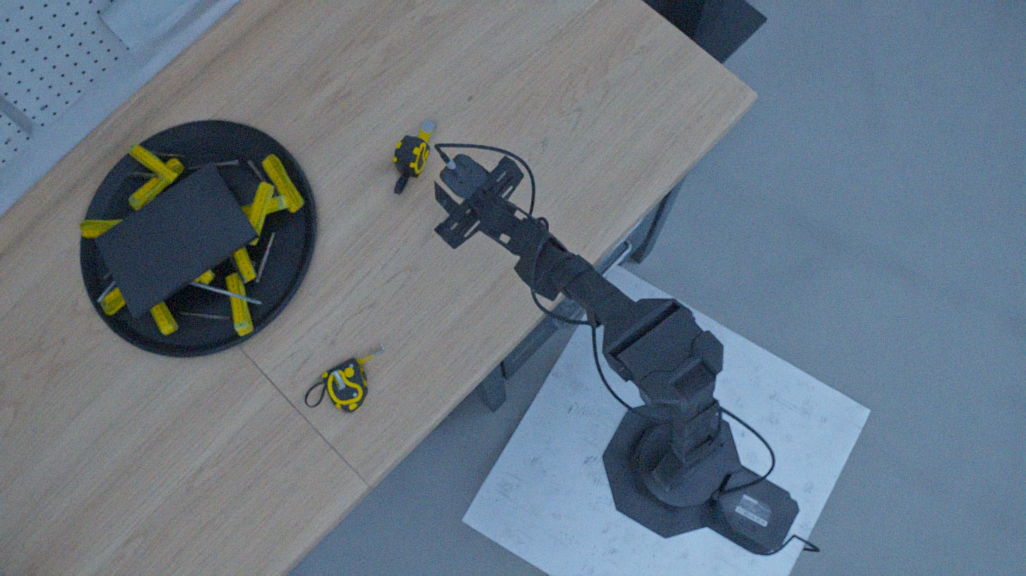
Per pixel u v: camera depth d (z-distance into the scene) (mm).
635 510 1207
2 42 1011
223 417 1227
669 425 1167
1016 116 2327
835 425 1243
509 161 1160
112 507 1192
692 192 2272
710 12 2297
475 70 1376
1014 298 2177
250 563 1169
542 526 1212
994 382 2116
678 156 1329
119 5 1118
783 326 2168
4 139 1133
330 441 1216
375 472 1203
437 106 1359
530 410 1258
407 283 1279
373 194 1319
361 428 1221
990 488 2041
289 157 1314
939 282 2193
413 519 2051
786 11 2426
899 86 2355
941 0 2437
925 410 2100
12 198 1259
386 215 1309
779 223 2245
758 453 1235
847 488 2052
